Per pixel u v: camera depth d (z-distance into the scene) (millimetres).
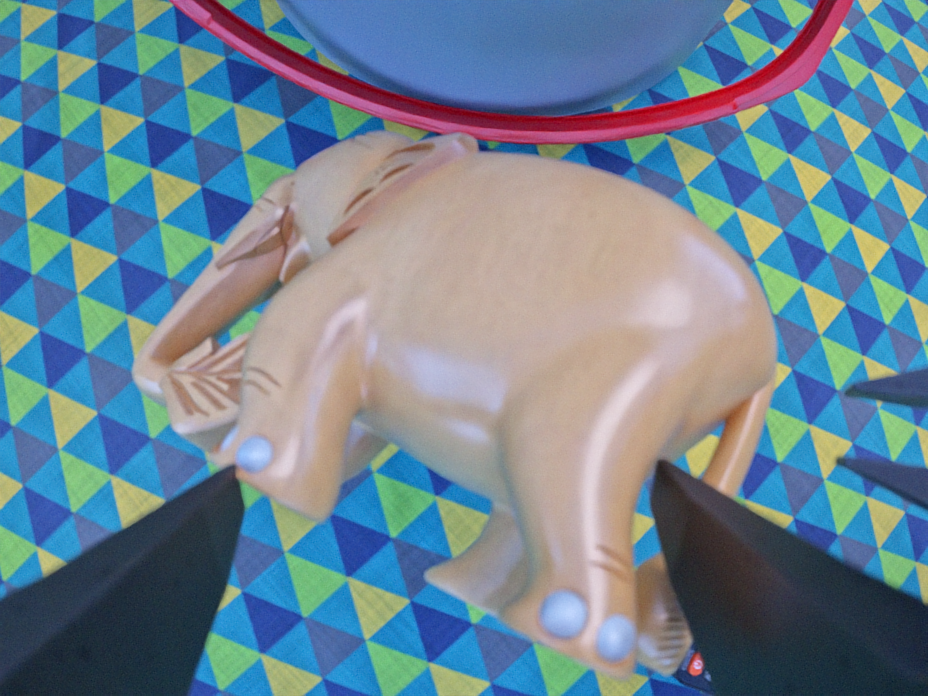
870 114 283
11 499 220
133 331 235
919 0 304
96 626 56
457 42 204
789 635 61
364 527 231
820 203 271
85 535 221
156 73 253
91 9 256
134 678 63
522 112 254
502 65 216
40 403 227
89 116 248
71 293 235
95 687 55
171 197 245
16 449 223
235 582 223
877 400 92
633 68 232
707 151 269
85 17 255
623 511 85
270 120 254
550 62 214
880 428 256
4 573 214
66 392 229
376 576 228
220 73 256
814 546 67
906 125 285
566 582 79
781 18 288
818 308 262
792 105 278
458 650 226
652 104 270
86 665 54
